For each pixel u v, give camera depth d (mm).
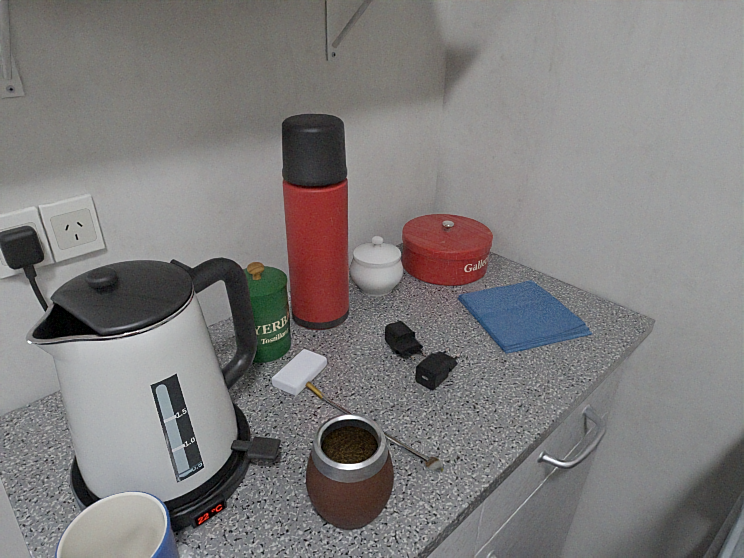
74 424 448
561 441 761
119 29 561
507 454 574
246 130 715
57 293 441
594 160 804
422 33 875
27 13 500
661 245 773
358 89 825
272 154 759
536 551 942
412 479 544
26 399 642
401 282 895
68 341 400
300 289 740
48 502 512
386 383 672
